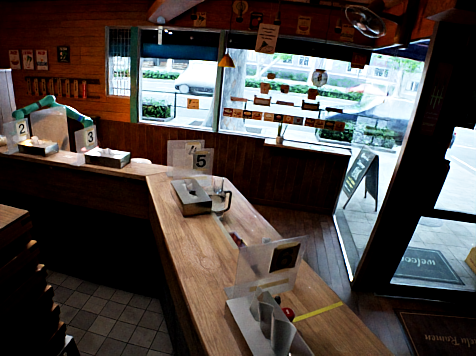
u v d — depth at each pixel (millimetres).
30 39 3198
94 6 2938
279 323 600
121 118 3454
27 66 3346
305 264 1277
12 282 659
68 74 3319
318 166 3321
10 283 653
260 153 3367
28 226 684
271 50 1984
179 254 973
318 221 3369
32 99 3537
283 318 675
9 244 644
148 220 1744
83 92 3356
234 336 672
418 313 2053
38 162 1659
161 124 3440
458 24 1427
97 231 1857
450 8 1184
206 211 1245
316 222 3343
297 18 2721
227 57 2633
